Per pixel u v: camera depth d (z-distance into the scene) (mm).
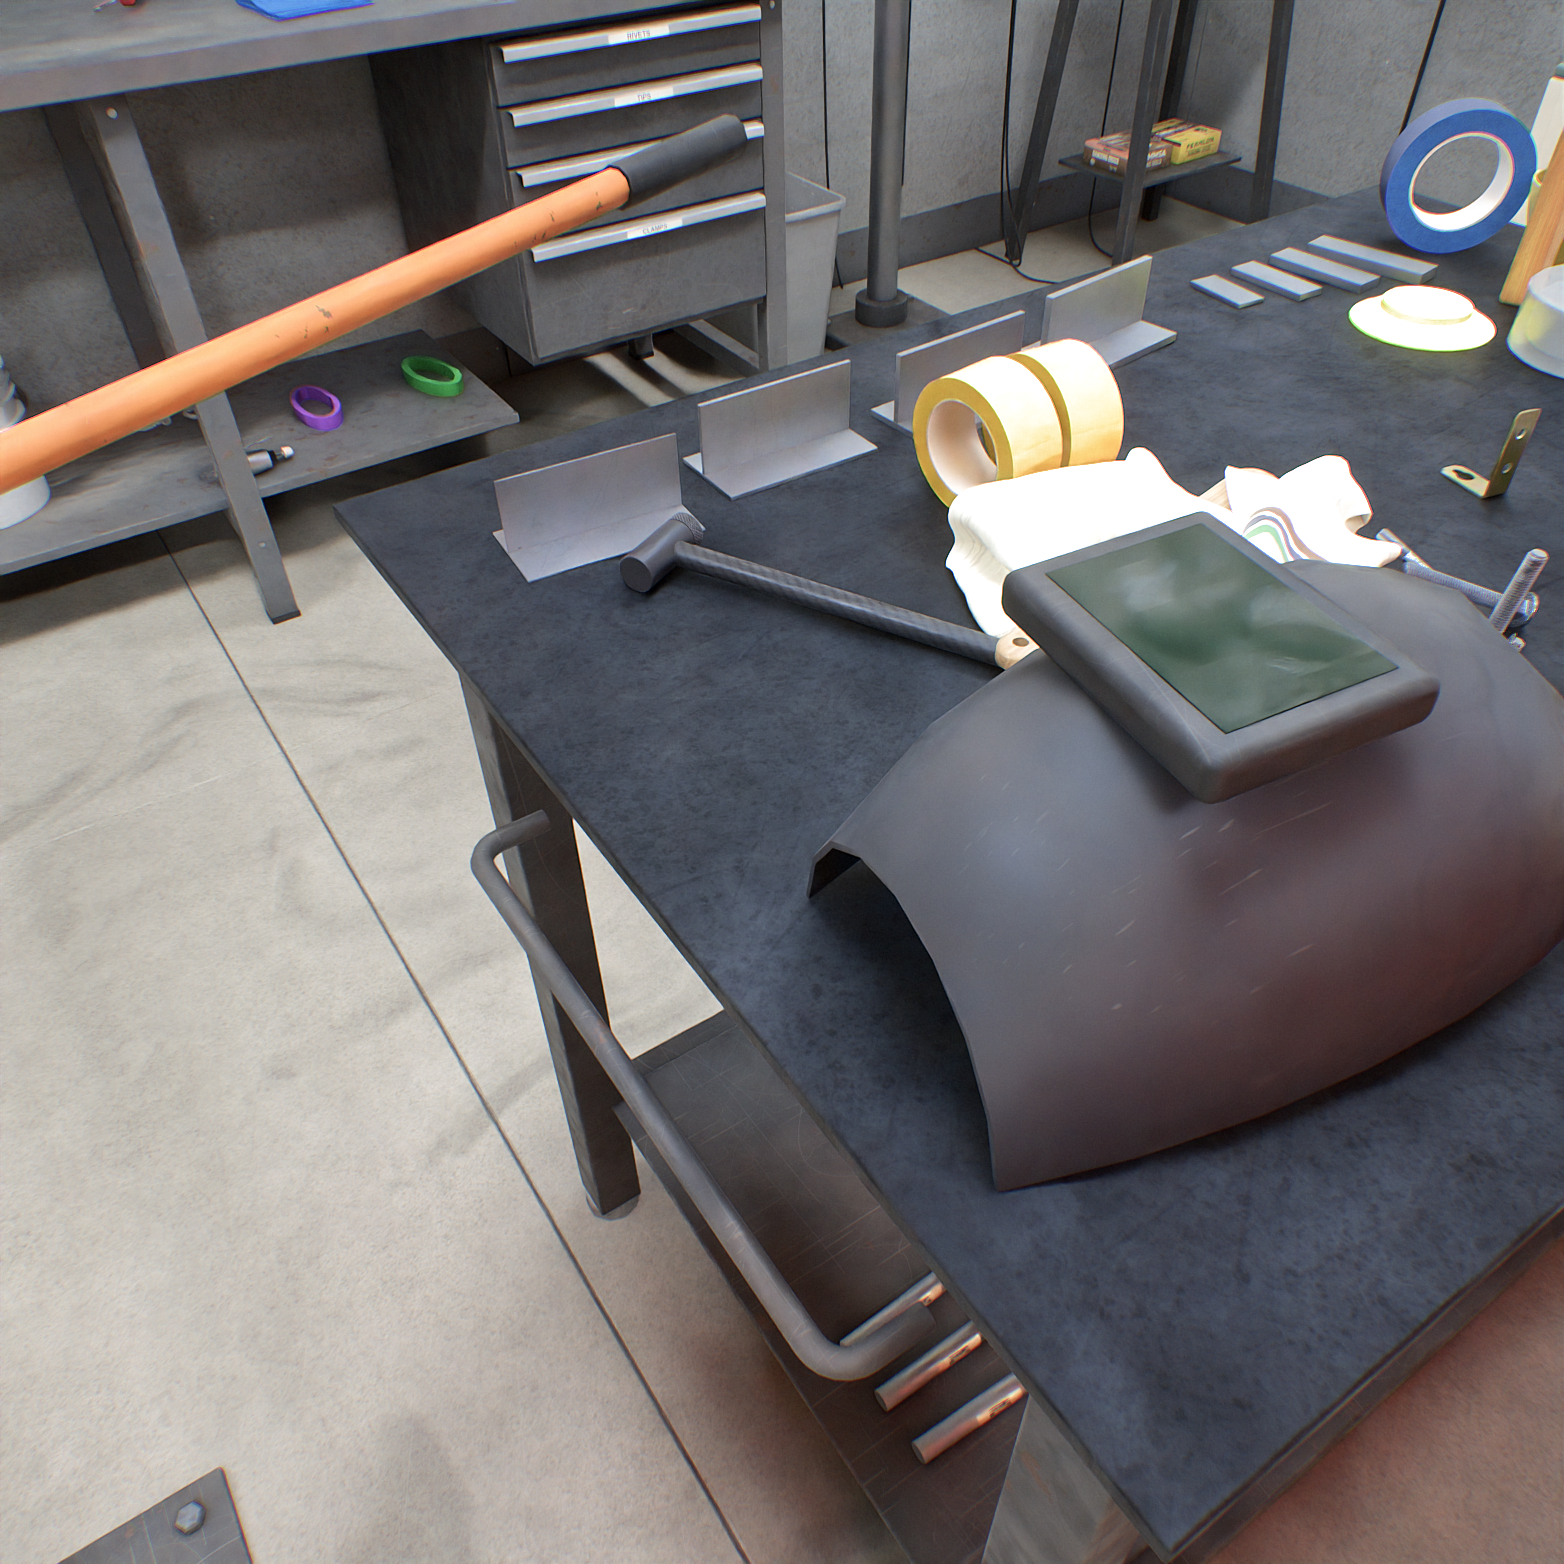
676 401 935
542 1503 1184
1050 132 3498
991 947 429
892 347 999
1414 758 433
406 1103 1513
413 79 2212
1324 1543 1147
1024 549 713
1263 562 455
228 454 2046
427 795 1918
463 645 712
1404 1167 460
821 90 3033
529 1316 1317
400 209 2642
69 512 2178
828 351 3085
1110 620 433
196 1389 1268
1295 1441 392
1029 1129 442
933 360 879
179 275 1859
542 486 763
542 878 1020
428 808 1897
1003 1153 446
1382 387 931
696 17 2040
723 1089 1278
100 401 678
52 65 1619
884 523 801
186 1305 1333
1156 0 2868
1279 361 967
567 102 2007
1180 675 409
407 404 2464
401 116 2333
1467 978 477
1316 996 439
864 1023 512
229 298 2553
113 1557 1147
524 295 2183
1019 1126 441
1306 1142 468
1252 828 416
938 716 657
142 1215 1411
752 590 747
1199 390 933
